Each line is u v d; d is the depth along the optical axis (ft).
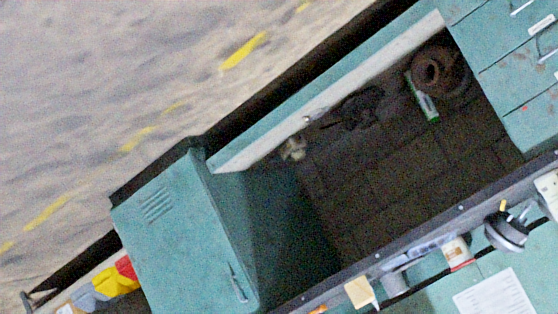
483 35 9.866
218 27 9.763
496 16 9.769
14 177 11.075
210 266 12.294
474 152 12.465
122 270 15.267
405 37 10.920
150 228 12.897
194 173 12.363
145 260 12.990
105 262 15.086
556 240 11.721
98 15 8.322
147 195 12.893
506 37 9.718
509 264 12.107
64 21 8.138
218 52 10.392
